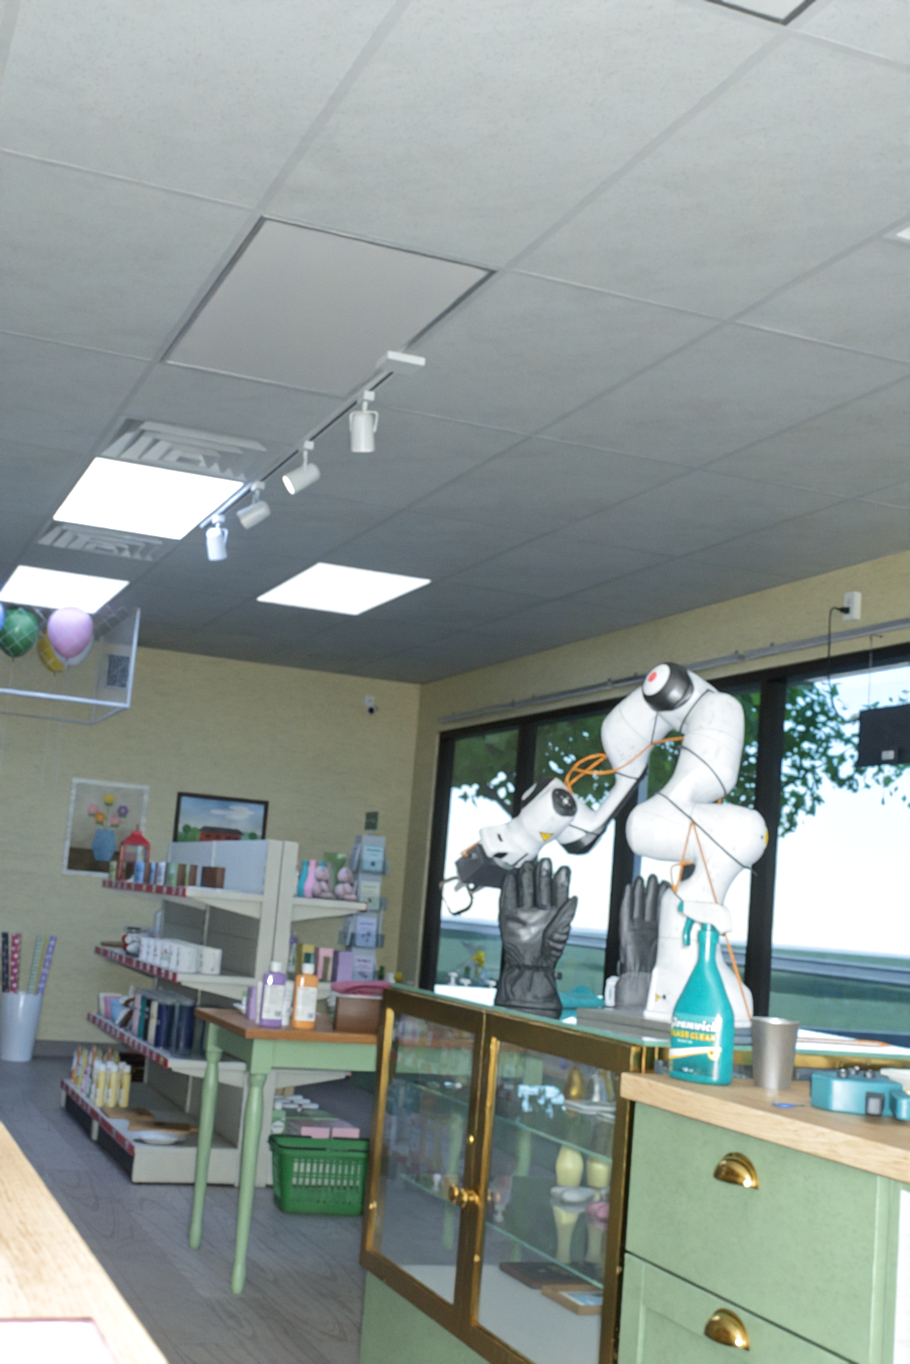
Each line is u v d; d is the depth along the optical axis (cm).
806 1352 201.2
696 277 384.7
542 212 356.2
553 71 296.1
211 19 288.1
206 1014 519.3
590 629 867.9
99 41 299.0
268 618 919.7
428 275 397.0
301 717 1109.7
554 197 348.2
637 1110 248.6
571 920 312.1
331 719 1117.4
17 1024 989.0
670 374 454.7
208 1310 446.8
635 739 328.2
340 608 867.4
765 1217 213.2
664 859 298.0
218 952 650.5
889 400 460.6
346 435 541.2
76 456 598.0
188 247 392.4
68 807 1047.4
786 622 708.9
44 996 1030.5
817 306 396.1
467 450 547.0
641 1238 242.6
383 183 348.4
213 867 690.1
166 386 504.0
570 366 454.6
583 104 307.2
